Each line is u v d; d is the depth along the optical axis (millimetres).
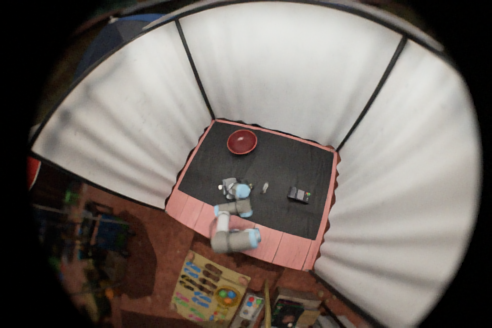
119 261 1256
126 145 551
